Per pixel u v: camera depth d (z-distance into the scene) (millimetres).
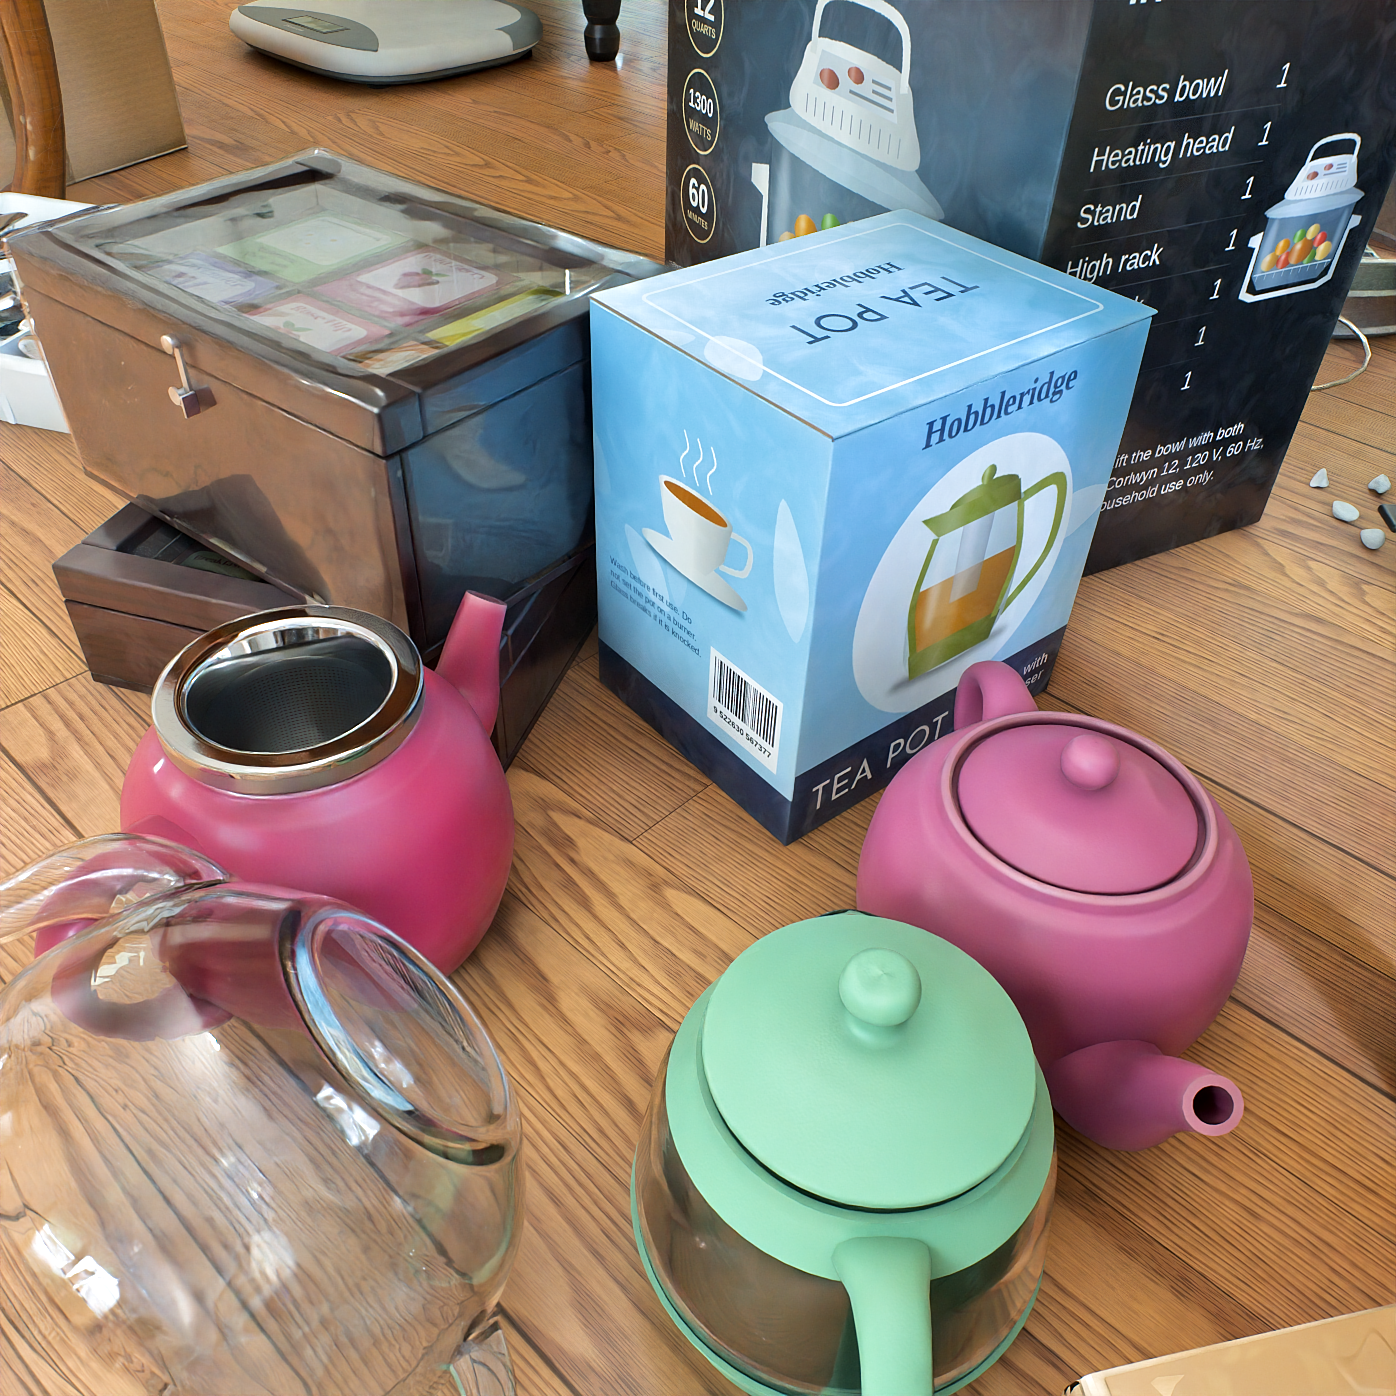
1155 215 572
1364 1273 412
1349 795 588
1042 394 485
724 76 748
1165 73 525
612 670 618
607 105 1429
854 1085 316
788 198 723
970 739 453
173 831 403
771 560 473
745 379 448
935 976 344
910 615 512
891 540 473
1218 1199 431
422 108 1397
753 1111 318
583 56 1594
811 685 492
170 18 1682
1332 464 833
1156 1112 362
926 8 574
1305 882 545
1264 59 547
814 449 427
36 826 547
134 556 583
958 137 579
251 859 400
